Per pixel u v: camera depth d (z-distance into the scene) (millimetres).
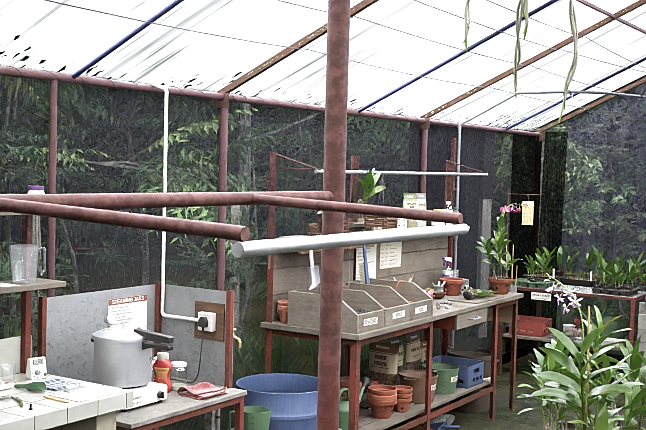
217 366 4682
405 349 6804
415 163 7324
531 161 9308
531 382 8227
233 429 5180
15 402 3638
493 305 6941
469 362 6972
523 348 9367
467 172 7394
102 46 4331
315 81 5782
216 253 5389
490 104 7794
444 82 6745
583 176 9192
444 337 7565
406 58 5960
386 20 5232
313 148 6156
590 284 8461
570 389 3169
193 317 4753
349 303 5641
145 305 4792
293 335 5512
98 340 4188
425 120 7319
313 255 5949
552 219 9354
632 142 8942
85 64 4346
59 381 3963
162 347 4147
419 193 6948
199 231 1019
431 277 7320
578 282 8518
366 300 5581
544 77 7568
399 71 5941
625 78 8621
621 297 7892
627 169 8973
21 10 3772
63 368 4367
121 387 4183
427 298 6037
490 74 6983
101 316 4548
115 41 4328
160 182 4986
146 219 1058
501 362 8478
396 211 1479
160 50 4587
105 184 4664
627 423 3210
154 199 1423
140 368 4212
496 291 7147
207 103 5264
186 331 4779
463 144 8024
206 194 1527
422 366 6585
